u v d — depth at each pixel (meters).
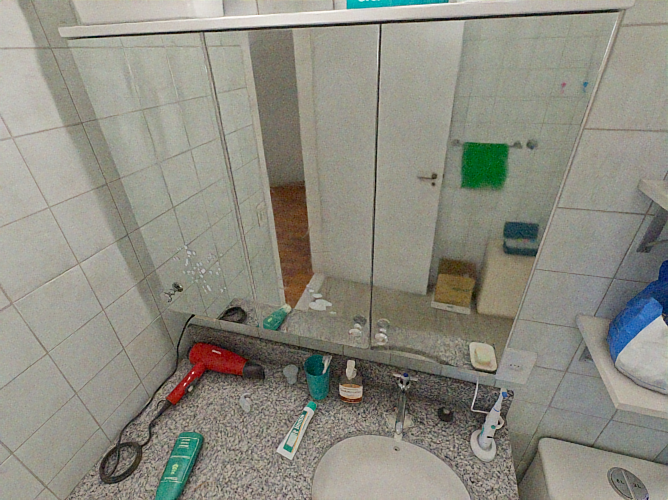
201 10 0.563
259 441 0.940
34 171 0.701
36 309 0.736
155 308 1.074
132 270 0.970
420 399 1.037
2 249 0.663
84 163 0.799
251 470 0.875
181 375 1.139
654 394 0.590
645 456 0.938
